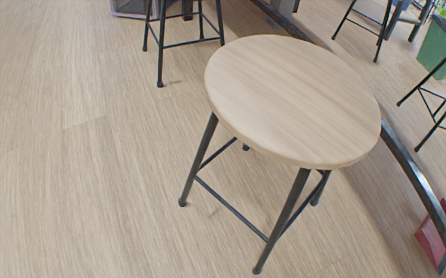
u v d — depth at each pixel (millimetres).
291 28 1077
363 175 890
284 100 388
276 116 370
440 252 738
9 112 954
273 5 1289
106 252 709
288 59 445
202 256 725
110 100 993
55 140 887
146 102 993
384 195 853
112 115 954
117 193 801
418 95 1206
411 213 822
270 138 350
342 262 729
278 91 397
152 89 1031
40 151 860
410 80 1275
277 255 736
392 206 833
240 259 726
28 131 904
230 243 748
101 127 924
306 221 792
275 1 1257
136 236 740
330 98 402
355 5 1804
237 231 766
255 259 728
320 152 344
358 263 728
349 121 379
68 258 688
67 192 790
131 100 996
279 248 747
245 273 707
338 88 418
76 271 672
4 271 636
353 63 1257
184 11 1267
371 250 749
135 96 1008
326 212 810
